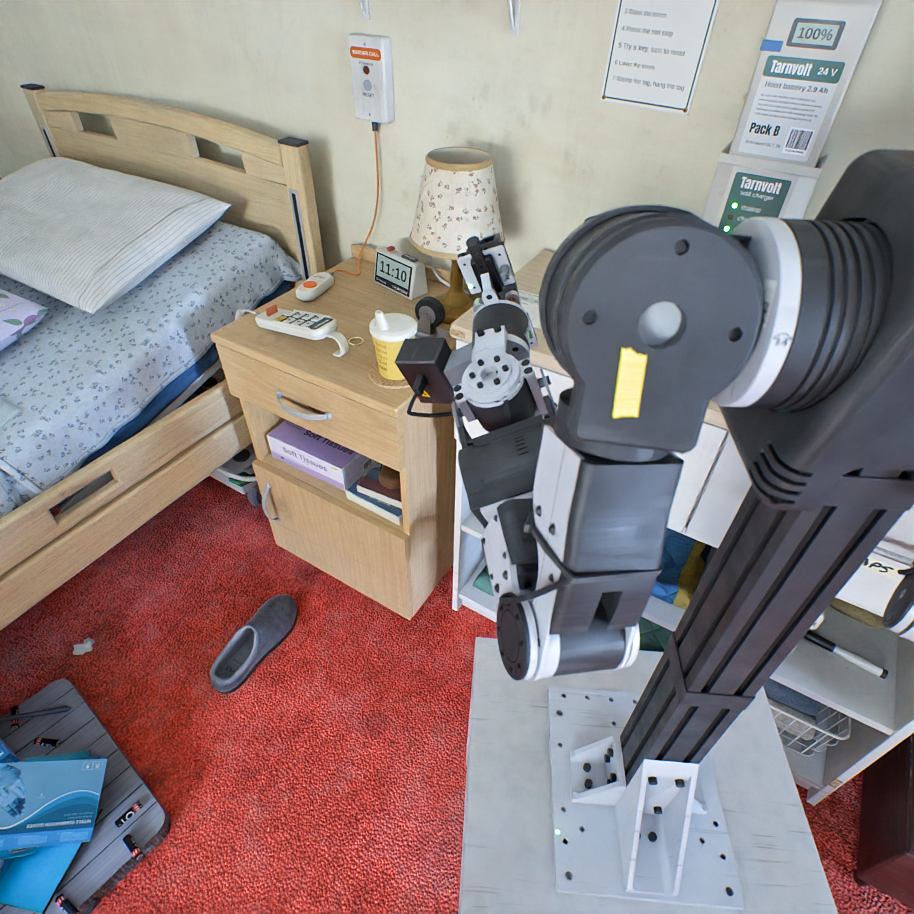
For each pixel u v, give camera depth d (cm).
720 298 26.1
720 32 84.1
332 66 119.9
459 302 118.6
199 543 165.2
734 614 44.2
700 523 89.8
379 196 132.4
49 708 124.0
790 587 41.2
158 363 120.8
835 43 72.4
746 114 81.3
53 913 99.2
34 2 155.3
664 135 95.4
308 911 103.6
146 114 140.7
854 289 25.7
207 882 106.5
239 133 128.7
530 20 96.0
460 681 136.2
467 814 74.2
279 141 123.7
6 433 105.2
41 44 163.5
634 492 31.8
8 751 113.4
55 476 110.2
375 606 150.9
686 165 96.2
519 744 80.7
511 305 55.1
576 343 27.3
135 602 150.3
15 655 138.8
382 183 129.9
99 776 104.4
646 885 67.5
